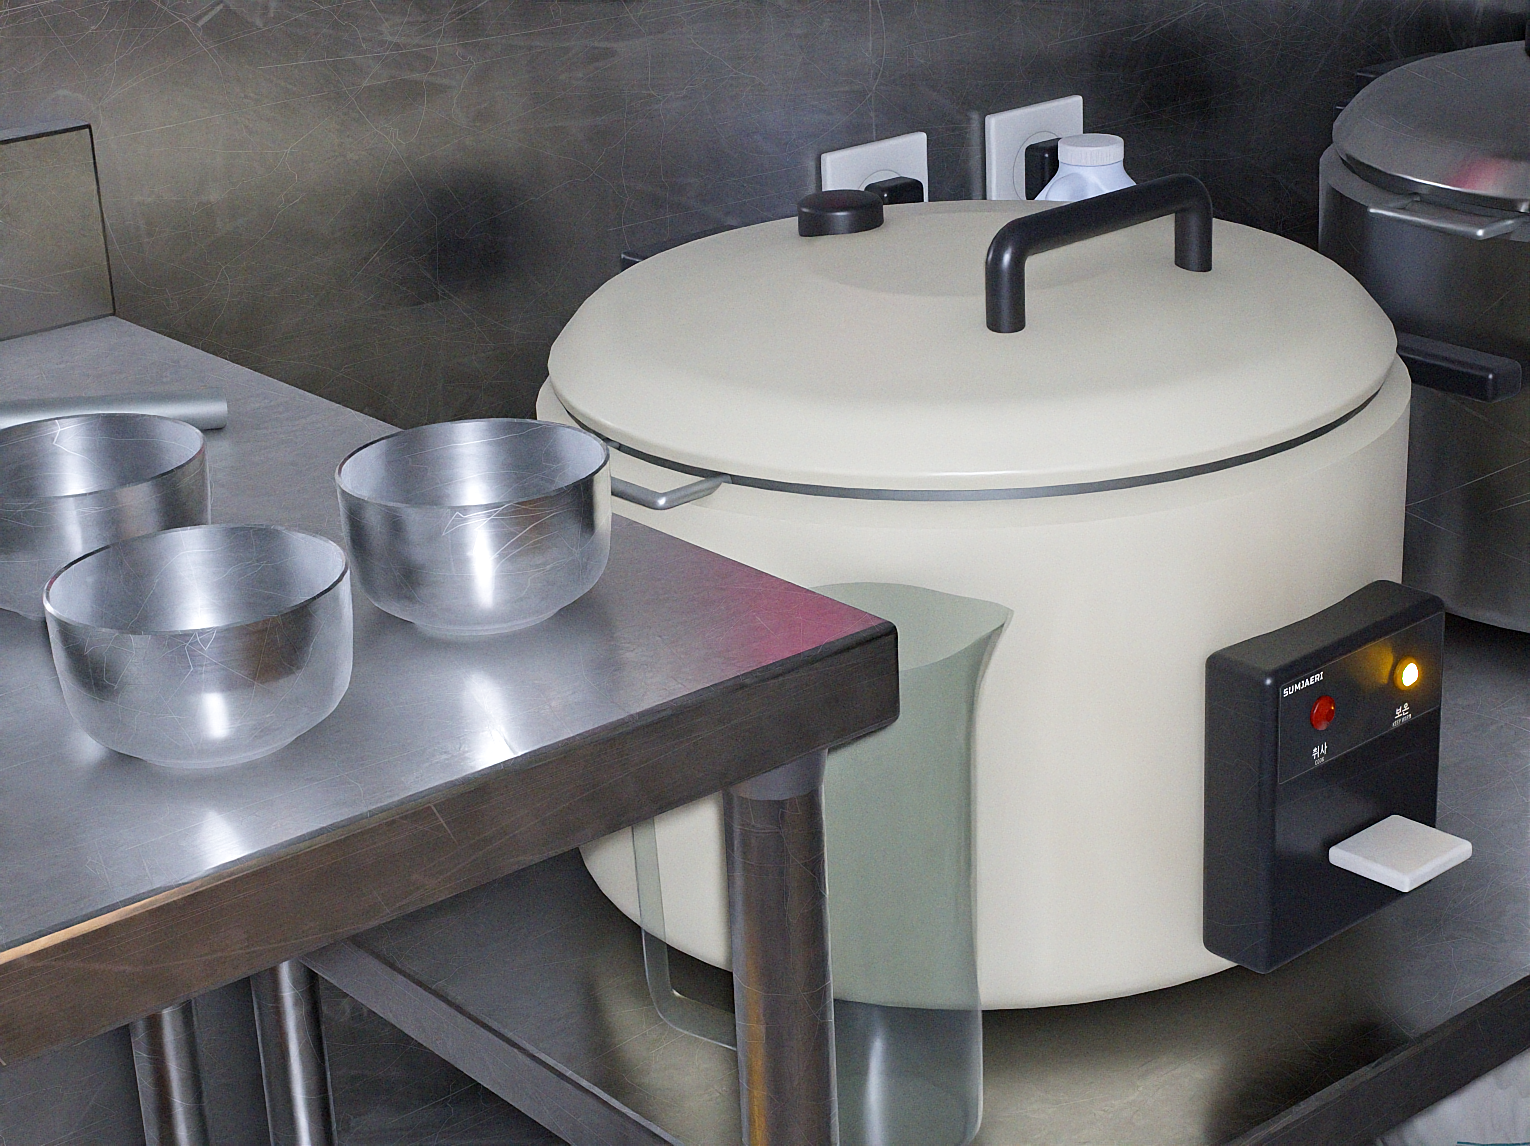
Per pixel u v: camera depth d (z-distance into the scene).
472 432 1.087
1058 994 1.315
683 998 1.385
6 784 0.933
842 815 1.293
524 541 1.005
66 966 0.841
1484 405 1.672
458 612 1.013
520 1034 1.360
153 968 0.860
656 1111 1.291
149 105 1.474
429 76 1.578
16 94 1.426
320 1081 1.635
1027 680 1.254
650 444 1.292
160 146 1.484
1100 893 1.298
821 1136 1.094
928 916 1.301
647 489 1.262
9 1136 1.577
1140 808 1.287
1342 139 1.769
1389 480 1.341
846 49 1.766
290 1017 1.611
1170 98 1.963
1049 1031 1.340
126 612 0.984
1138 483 1.252
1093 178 1.720
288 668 0.918
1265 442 1.263
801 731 1.010
